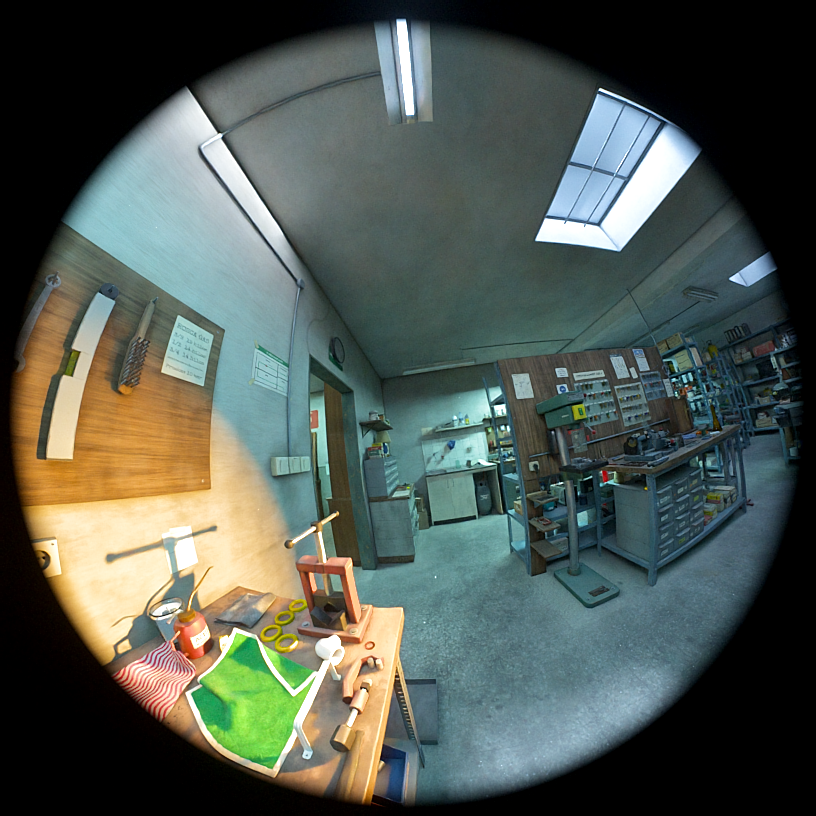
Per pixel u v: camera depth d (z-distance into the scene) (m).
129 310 0.255
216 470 0.531
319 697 0.163
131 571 0.192
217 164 0.386
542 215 1.005
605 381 1.499
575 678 0.389
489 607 1.067
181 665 0.133
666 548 0.688
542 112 0.372
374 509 2.079
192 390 0.465
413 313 2.194
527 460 1.468
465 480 3.023
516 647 0.682
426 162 0.714
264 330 0.864
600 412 1.455
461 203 0.979
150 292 0.303
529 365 1.615
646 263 1.201
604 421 1.434
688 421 1.158
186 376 0.444
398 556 1.958
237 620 0.296
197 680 0.123
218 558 0.437
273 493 0.790
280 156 0.544
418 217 1.079
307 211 0.902
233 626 0.287
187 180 0.301
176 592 0.270
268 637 0.276
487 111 0.425
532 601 1.001
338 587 1.518
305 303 1.307
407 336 2.671
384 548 1.980
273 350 0.934
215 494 0.504
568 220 1.269
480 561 1.719
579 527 1.308
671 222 0.689
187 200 0.335
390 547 1.977
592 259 1.334
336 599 0.363
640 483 0.989
